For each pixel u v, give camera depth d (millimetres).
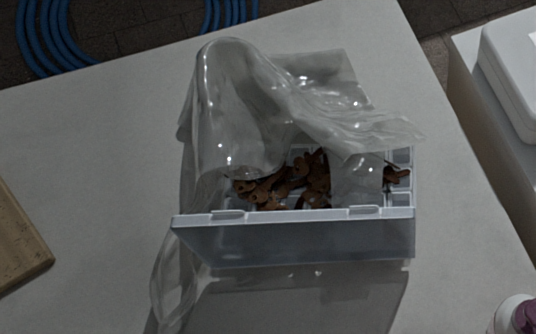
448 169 775
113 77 781
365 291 696
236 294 680
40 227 692
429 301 699
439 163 778
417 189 758
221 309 672
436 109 813
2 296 659
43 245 674
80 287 668
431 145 788
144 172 731
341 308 685
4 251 667
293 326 671
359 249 651
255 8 1748
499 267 726
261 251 631
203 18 1732
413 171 768
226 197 727
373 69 830
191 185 729
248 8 1765
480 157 940
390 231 611
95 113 757
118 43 1666
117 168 730
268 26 842
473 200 760
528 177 762
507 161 815
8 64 1605
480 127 876
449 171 774
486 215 753
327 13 863
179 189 726
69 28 1671
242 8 1742
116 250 688
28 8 1664
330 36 846
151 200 717
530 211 802
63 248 684
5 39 1636
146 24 1702
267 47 826
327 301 687
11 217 682
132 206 711
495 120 796
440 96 823
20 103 753
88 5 1708
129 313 662
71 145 736
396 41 855
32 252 668
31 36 1628
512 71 743
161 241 697
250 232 582
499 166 860
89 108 759
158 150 744
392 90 818
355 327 678
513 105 755
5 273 657
